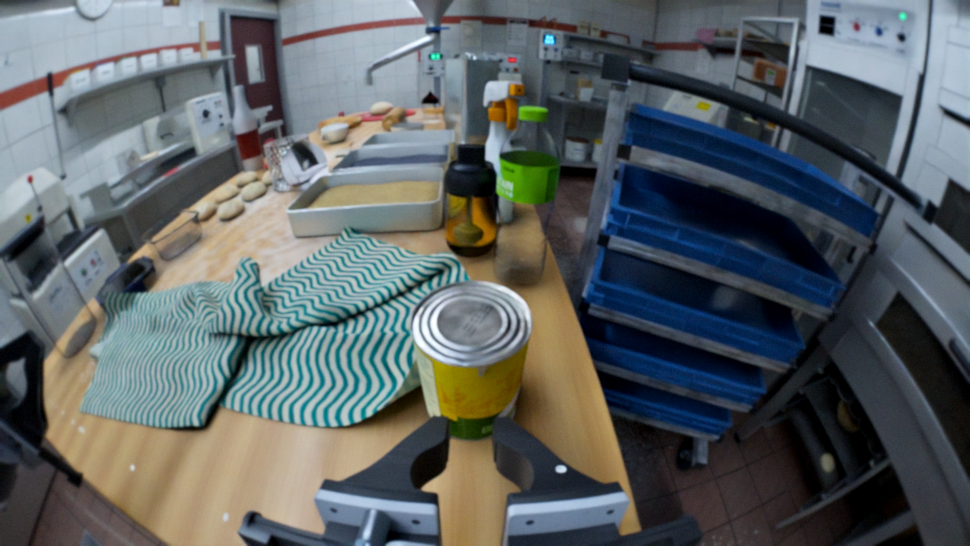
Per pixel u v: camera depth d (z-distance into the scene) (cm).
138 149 117.9
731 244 48.7
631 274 81.6
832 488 45.7
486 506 18.2
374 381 26.1
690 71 233.5
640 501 85.1
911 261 29.0
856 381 45.6
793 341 53.9
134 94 99.1
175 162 138.6
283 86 286.0
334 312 30.7
